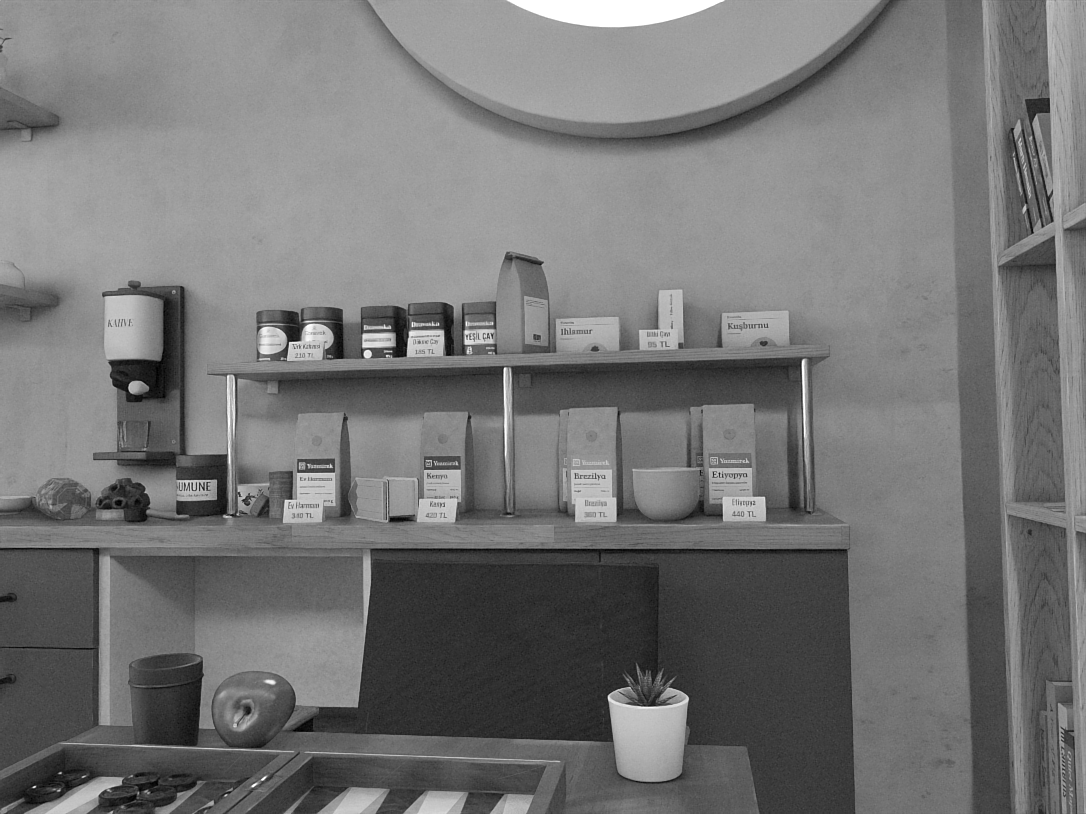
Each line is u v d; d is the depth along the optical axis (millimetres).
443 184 1974
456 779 775
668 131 1874
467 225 1963
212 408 2035
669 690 859
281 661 1969
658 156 1907
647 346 1709
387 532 1598
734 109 1830
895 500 1812
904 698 1796
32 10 2139
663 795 777
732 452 1679
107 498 1799
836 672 1494
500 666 1463
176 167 2070
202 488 1878
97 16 2113
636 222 1909
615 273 1911
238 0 2062
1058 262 1266
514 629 1576
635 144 1915
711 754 876
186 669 899
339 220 2007
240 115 2051
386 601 1530
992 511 1784
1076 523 1231
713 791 784
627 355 1691
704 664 1526
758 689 1512
